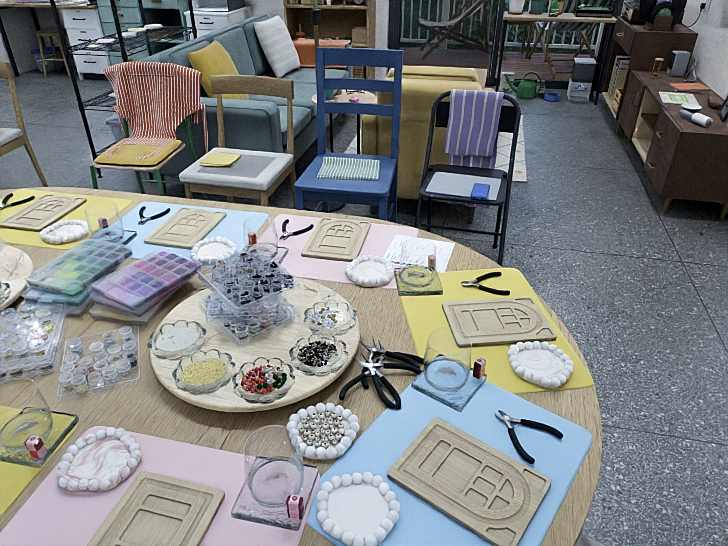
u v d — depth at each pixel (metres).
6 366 1.027
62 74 6.154
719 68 3.574
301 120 3.429
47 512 0.772
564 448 0.861
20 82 5.856
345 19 5.517
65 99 5.293
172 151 2.774
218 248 1.375
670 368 2.099
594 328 2.306
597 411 0.926
